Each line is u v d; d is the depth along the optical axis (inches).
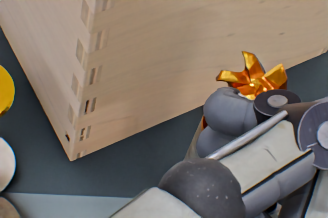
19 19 13.61
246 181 7.22
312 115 7.43
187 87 13.89
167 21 11.46
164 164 14.43
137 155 14.42
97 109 12.84
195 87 14.07
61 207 13.85
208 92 14.58
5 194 13.79
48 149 14.21
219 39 12.85
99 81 12.02
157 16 11.19
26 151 14.14
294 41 14.52
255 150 7.38
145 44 11.73
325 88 15.54
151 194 7.04
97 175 14.16
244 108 9.01
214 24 12.30
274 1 12.65
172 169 7.26
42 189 13.91
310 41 14.92
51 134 14.33
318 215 7.62
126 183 14.18
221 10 12.01
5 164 13.78
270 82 10.36
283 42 14.30
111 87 12.40
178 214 6.85
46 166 14.09
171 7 11.16
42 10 12.22
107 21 10.63
